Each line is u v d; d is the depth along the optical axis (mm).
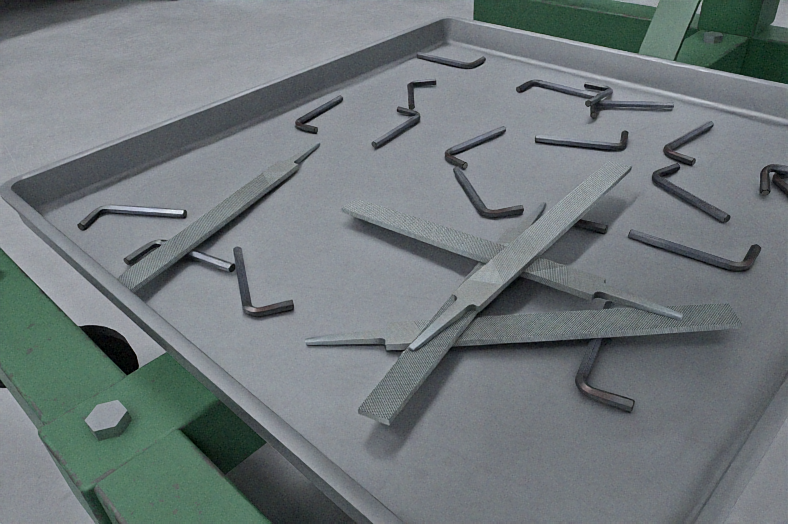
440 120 634
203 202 531
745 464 268
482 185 528
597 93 665
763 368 352
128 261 459
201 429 359
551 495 297
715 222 467
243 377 369
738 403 334
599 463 310
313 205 517
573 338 367
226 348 389
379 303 415
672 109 624
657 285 414
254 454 530
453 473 310
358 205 490
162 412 355
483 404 343
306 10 1596
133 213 519
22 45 1492
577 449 317
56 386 377
